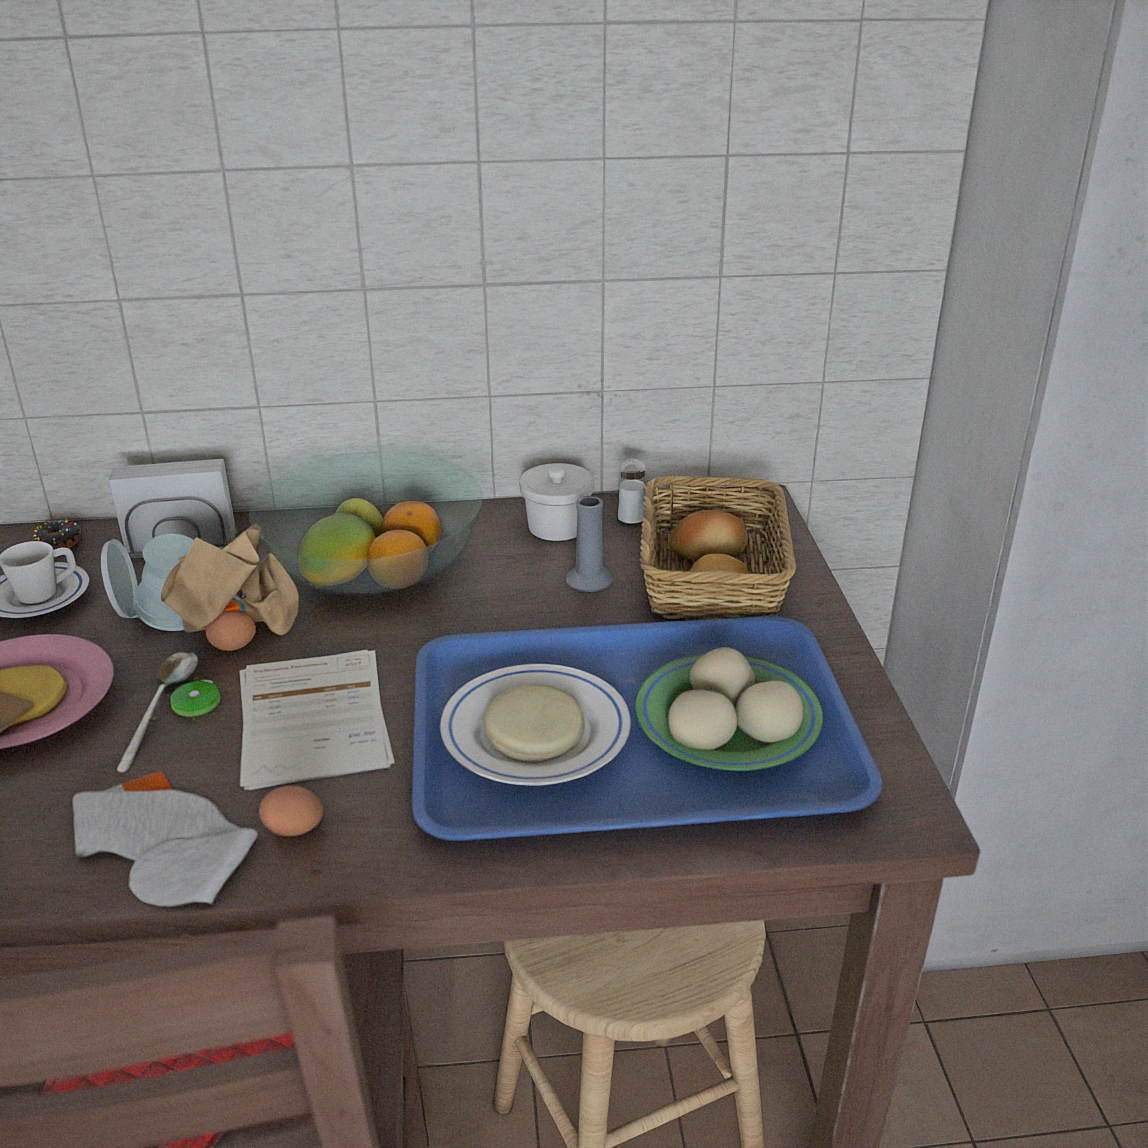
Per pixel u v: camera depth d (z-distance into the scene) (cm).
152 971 69.2
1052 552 139.0
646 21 132.4
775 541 142.7
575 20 131.4
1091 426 130.5
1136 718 154.5
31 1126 75.7
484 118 136.1
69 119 131.6
